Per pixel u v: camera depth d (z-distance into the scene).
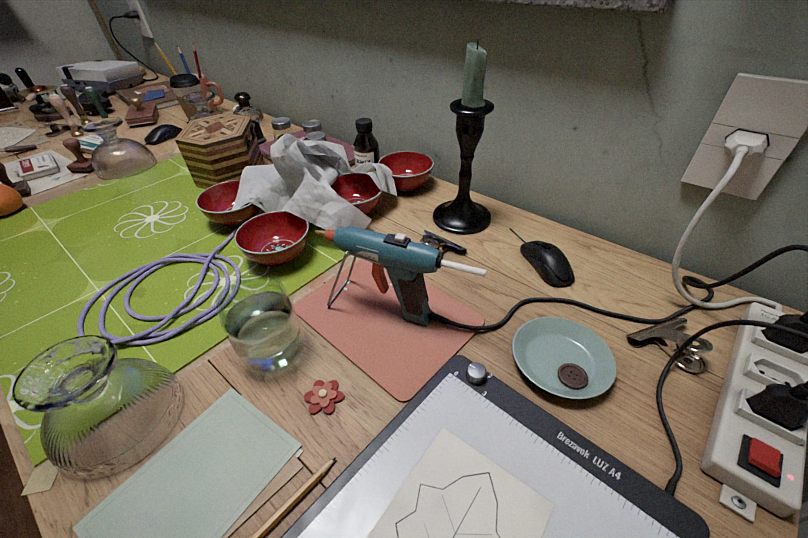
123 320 0.465
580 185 0.561
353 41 0.701
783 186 0.415
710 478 0.319
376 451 0.334
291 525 0.302
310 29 0.757
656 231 0.525
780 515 0.294
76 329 0.456
